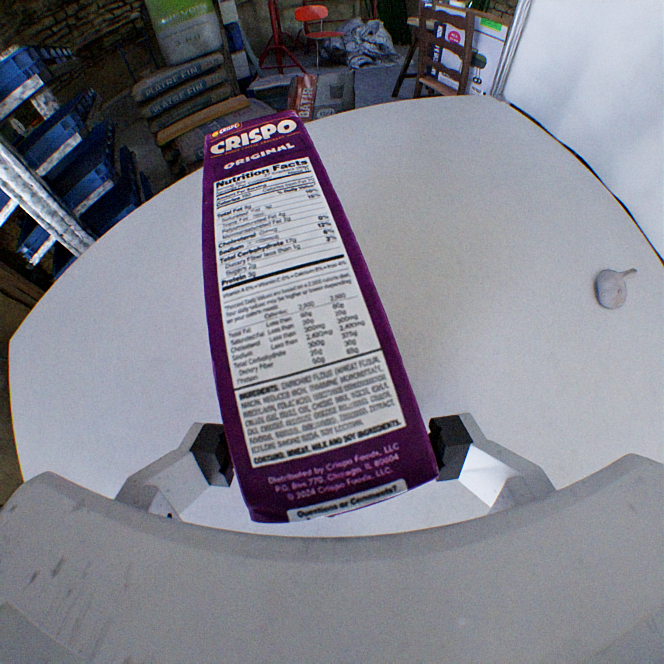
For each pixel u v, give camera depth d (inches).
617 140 10.63
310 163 4.59
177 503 2.70
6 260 27.04
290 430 3.11
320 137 14.33
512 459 2.53
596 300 10.56
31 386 9.38
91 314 10.77
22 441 8.16
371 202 12.27
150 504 2.05
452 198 12.44
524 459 2.49
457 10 21.62
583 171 14.70
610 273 9.44
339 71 76.78
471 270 11.01
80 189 17.24
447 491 8.24
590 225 12.38
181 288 10.99
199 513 8.00
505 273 10.98
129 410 9.23
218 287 3.73
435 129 14.84
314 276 3.77
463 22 20.74
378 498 2.84
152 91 31.13
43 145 10.21
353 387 3.29
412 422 3.15
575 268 11.17
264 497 2.85
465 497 8.12
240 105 41.20
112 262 11.78
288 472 2.96
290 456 3.02
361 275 3.78
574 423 8.68
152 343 10.18
